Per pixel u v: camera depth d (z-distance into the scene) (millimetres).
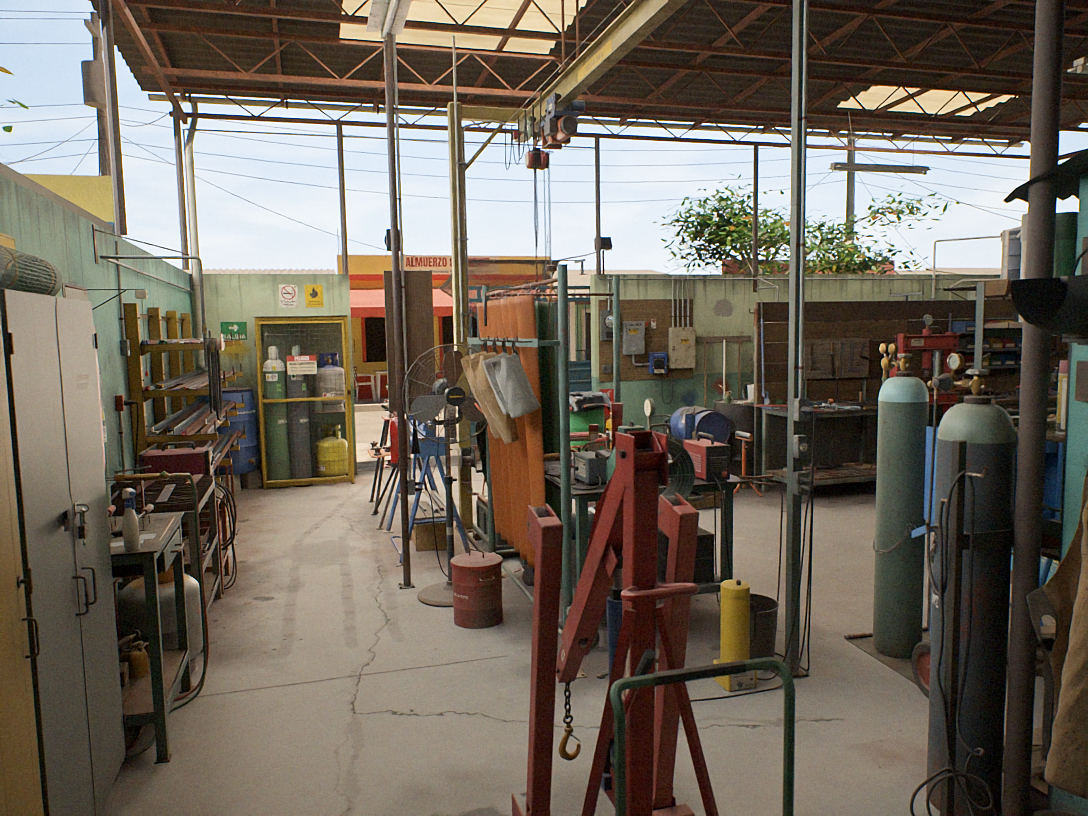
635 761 2137
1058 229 2705
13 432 2107
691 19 7637
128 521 3089
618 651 2058
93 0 6820
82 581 2633
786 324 8108
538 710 2292
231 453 8553
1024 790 2590
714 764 3088
